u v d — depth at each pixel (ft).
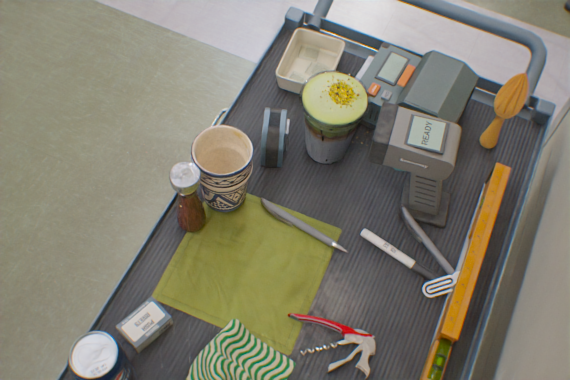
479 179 3.293
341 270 3.008
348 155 3.323
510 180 3.300
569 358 2.067
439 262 3.009
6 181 6.451
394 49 3.420
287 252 3.035
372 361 2.807
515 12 7.969
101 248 6.151
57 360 5.616
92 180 6.507
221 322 2.853
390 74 3.324
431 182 2.929
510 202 3.236
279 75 3.408
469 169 3.319
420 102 3.134
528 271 3.135
